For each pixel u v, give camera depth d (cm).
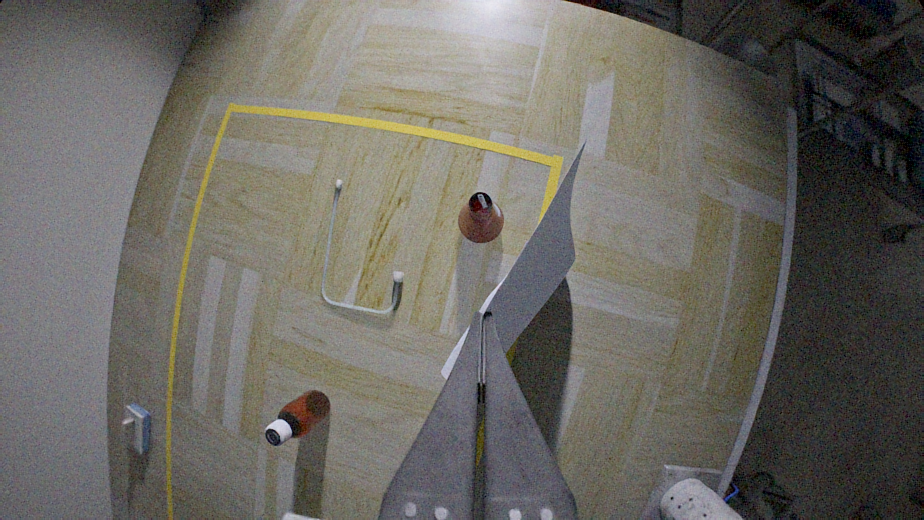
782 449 107.7
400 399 42.6
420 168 43.8
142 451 44.2
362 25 45.9
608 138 42.0
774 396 109.9
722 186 40.3
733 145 40.3
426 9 45.2
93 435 44.0
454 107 43.9
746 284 39.3
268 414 44.1
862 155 82.8
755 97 40.2
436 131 43.9
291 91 46.3
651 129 41.5
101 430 46.0
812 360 108.6
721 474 36.9
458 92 44.0
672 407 39.5
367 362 43.2
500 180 42.9
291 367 44.1
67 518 36.1
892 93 48.7
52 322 35.7
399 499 8.3
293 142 45.7
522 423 11.0
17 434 29.1
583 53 42.8
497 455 9.8
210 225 46.4
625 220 41.4
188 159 47.7
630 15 91.7
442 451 10.0
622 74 42.2
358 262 43.9
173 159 48.0
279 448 43.8
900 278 104.0
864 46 110.1
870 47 109.6
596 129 42.2
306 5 47.3
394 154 44.2
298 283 44.5
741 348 38.9
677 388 39.6
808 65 86.4
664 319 40.3
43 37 24.5
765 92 40.0
